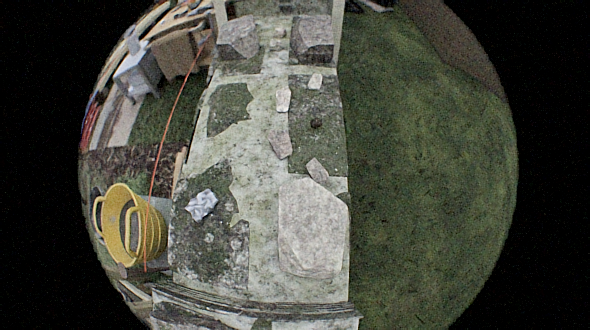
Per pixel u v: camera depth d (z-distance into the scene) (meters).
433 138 1.045
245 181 0.469
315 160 0.464
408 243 0.828
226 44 0.555
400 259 0.802
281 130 0.488
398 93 1.149
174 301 0.264
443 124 1.088
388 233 0.849
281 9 0.712
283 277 0.391
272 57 0.623
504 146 1.070
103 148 1.009
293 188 0.403
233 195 0.455
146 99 1.148
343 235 0.364
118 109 1.145
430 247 0.813
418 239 0.832
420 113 1.108
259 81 0.582
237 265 0.395
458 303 0.645
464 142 1.047
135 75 0.932
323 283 0.388
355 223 0.869
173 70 0.966
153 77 1.034
